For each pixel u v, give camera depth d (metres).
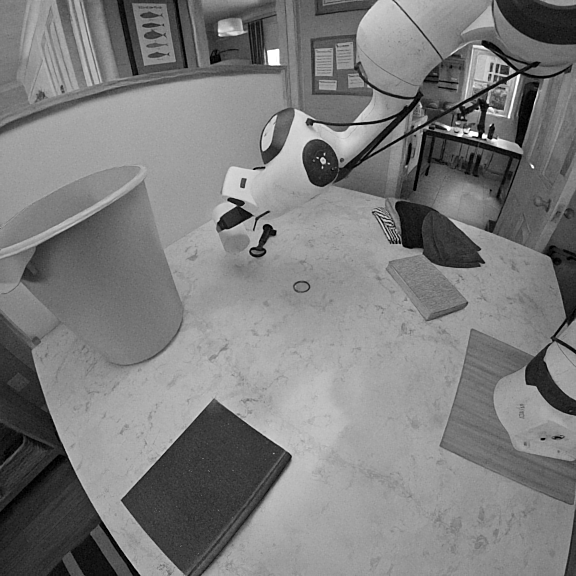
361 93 1.480
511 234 1.076
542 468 0.261
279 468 0.319
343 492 0.312
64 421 0.387
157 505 0.269
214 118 0.775
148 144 0.636
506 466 0.283
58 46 0.669
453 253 0.678
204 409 0.388
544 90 0.774
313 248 0.775
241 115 0.859
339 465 0.344
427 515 0.266
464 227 0.843
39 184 0.436
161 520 0.254
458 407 0.377
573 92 0.520
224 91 0.750
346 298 0.613
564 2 0.066
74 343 0.541
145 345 0.469
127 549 0.237
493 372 0.413
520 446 0.293
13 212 0.406
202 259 0.771
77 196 0.449
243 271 0.713
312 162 0.325
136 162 0.631
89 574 0.542
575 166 0.516
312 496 0.311
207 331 0.562
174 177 0.759
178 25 0.813
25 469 0.691
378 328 0.540
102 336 0.397
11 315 0.464
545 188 0.733
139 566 0.221
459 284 0.621
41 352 0.517
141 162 0.644
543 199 0.741
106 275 0.338
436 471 0.313
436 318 0.544
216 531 0.249
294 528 0.277
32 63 2.175
